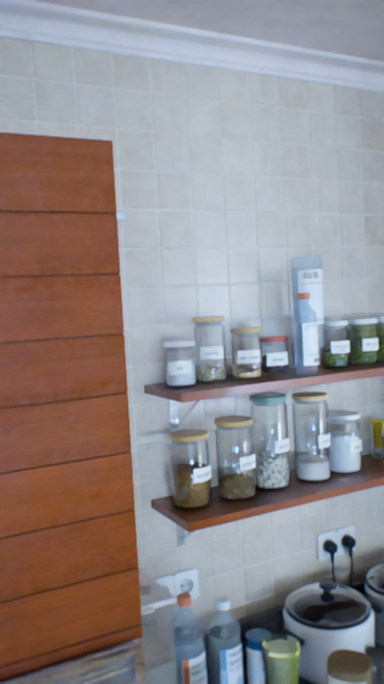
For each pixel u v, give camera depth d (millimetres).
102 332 922
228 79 1701
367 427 1957
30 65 1456
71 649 909
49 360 886
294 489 1634
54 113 1484
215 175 1689
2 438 858
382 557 1997
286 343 1808
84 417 912
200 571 1691
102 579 929
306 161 1828
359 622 1566
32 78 1460
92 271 913
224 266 1707
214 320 1542
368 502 1965
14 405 865
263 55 1718
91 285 913
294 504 1560
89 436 916
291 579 1832
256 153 1748
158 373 1622
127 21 1500
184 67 1641
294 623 1601
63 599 903
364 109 1926
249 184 1739
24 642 878
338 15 1553
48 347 885
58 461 895
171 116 1625
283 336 1650
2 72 1427
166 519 1641
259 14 1524
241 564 1751
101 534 927
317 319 1677
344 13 1544
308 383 1573
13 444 865
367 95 1930
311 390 1852
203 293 1678
